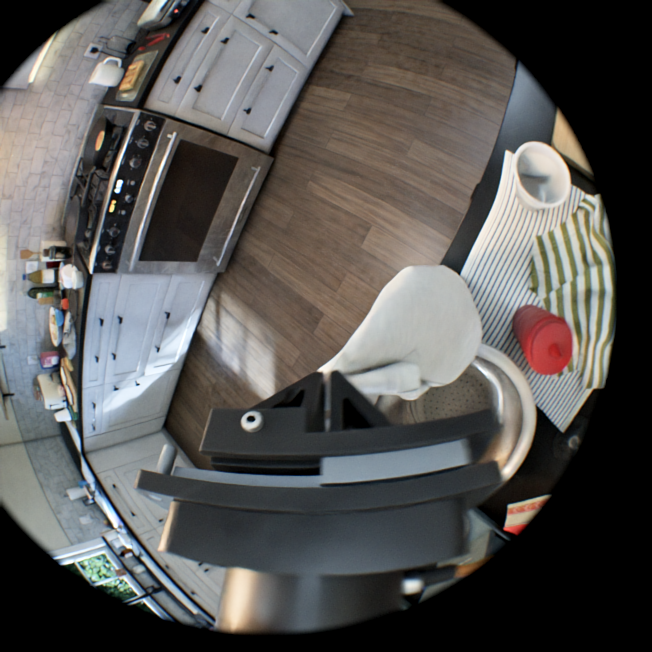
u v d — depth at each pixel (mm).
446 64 995
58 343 1662
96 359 1505
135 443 2233
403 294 207
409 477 64
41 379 1730
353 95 1348
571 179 239
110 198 1114
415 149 1197
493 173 324
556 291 265
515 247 317
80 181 1284
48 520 1495
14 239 1313
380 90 1251
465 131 1028
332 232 1504
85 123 1270
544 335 178
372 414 106
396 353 167
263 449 78
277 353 1754
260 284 1804
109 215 1155
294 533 59
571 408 249
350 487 63
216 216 1589
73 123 1216
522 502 272
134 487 72
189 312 1931
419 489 57
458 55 936
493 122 928
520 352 316
